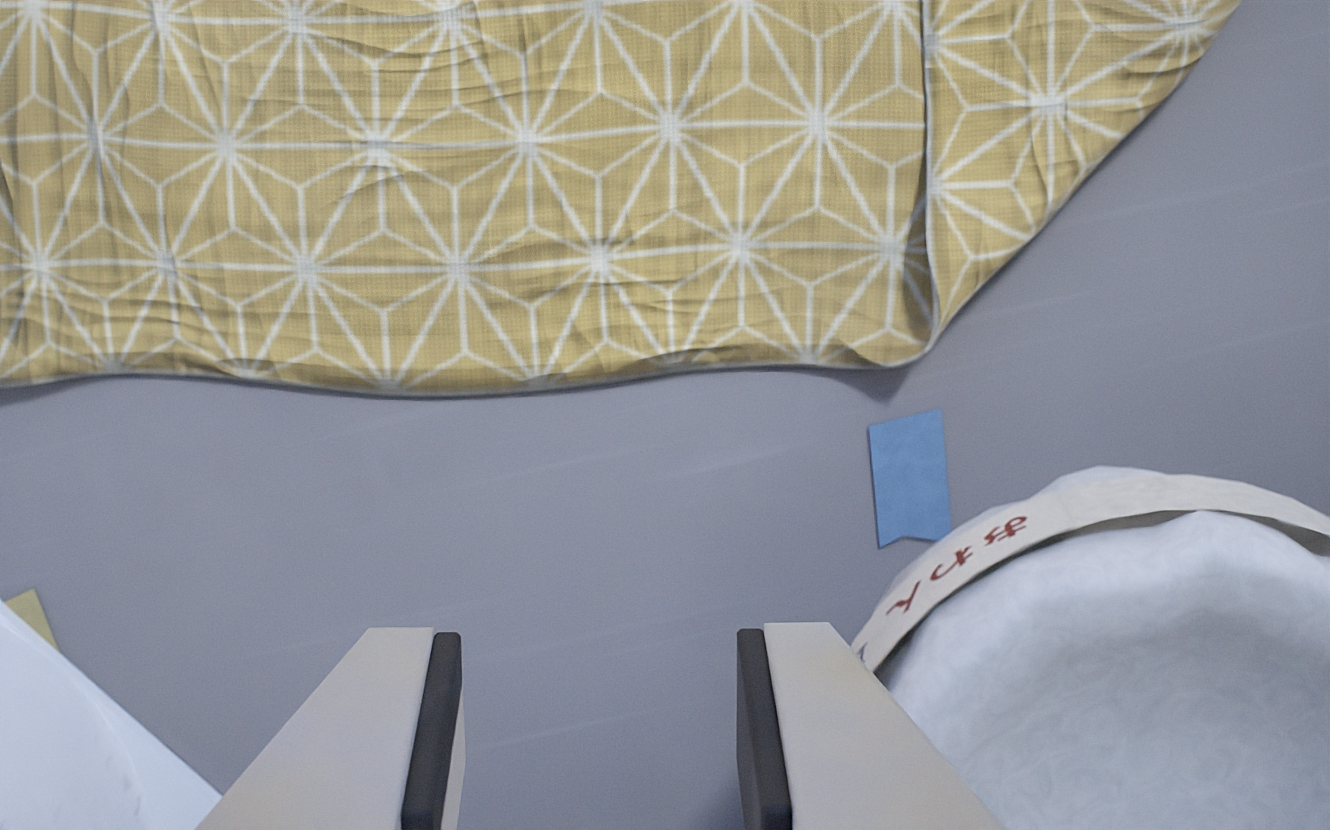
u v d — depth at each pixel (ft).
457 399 1.659
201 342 1.640
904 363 1.628
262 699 1.712
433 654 0.586
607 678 1.713
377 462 1.669
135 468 1.667
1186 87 1.613
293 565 1.687
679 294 1.639
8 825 1.471
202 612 1.695
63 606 1.692
